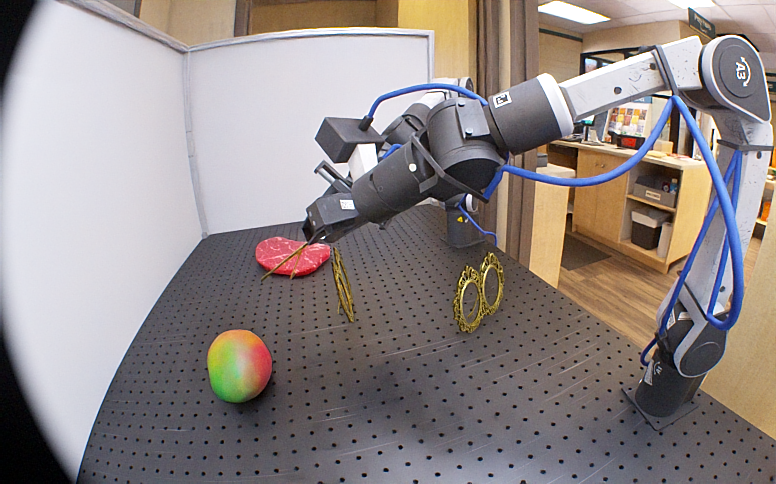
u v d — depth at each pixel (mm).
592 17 4120
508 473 263
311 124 973
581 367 418
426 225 1009
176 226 672
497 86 1337
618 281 2225
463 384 400
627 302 1948
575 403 354
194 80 742
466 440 310
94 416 169
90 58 243
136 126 459
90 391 186
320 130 322
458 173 263
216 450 233
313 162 1012
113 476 112
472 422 336
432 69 1076
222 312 509
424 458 284
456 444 304
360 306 579
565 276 2345
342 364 426
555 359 440
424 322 538
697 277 275
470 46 1359
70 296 208
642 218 2444
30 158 131
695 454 233
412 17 1837
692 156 4239
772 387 360
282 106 912
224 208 908
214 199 884
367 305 583
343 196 315
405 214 1116
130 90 413
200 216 856
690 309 277
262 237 894
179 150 718
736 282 120
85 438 125
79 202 261
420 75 1083
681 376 277
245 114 862
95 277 286
